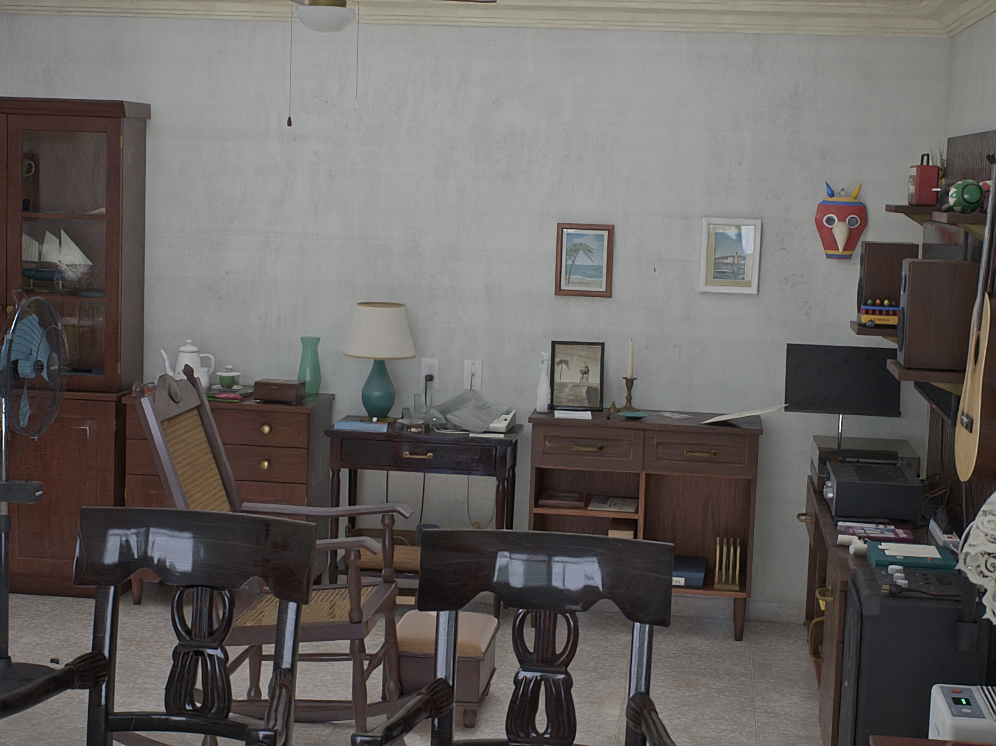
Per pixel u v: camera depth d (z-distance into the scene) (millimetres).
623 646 6434
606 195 6781
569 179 6792
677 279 6783
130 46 6942
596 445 6505
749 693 5904
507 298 6870
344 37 6837
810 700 5849
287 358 7002
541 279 6846
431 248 6885
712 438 6450
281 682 3524
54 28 6971
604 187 6779
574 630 3594
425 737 5329
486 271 6869
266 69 6887
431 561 3574
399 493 7007
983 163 5419
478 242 6860
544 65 6756
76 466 6779
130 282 6852
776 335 6761
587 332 6847
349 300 6947
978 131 5757
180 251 7007
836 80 6632
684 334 6803
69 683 3581
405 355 6697
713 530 6850
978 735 3997
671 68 6700
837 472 5804
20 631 6352
